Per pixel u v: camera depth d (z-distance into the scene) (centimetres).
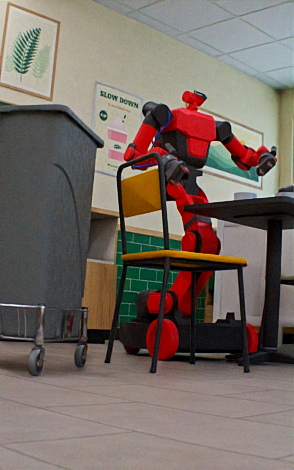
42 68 493.8
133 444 105.8
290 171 705.5
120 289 284.6
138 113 564.6
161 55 589.4
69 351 345.5
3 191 218.7
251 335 342.3
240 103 670.2
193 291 301.3
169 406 154.9
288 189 326.6
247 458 97.7
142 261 271.9
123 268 285.9
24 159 217.8
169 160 318.6
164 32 591.5
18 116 220.0
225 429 124.6
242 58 640.8
